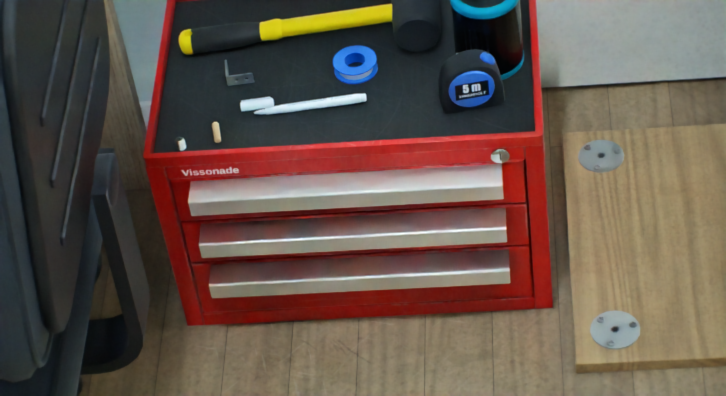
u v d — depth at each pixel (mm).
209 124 2284
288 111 2279
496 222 2268
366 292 2398
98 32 1827
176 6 2443
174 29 2412
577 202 2507
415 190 2218
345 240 2281
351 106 2279
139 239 2571
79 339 1880
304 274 2342
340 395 2350
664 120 2621
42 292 1608
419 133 2235
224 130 2274
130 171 2613
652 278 2403
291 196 2232
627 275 2411
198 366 2406
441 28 2359
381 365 2376
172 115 2301
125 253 1820
